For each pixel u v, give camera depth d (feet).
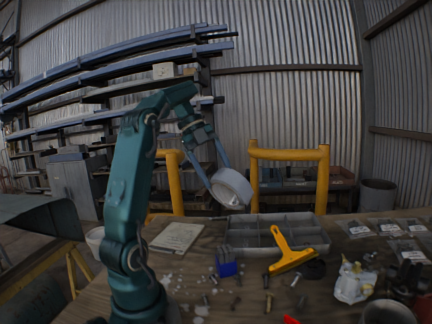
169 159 4.572
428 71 3.885
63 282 5.060
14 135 9.164
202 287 1.666
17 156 9.366
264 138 8.849
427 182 4.463
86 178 8.511
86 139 10.561
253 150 5.035
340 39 7.175
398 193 5.962
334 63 7.517
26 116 10.562
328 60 7.544
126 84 7.459
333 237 2.158
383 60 6.057
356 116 7.825
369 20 6.283
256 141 6.093
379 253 1.705
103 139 7.981
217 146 1.791
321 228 2.209
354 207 8.551
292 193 8.790
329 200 8.888
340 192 8.358
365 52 6.789
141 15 8.494
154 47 7.372
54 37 9.540
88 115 7.842
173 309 1.266
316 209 4.532
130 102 9.567
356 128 7.939
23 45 10.131
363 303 1.207
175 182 4.698
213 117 8.477
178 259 2.075
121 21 8.671
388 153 6.604
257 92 8.423
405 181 5.576
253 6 7.562
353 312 1.159
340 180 6.761
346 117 7.936
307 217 2.622
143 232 2.687
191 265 1.978
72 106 10.281
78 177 8.604
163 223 2.928
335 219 2.549
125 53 7.364
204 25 6.197
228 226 2.600
